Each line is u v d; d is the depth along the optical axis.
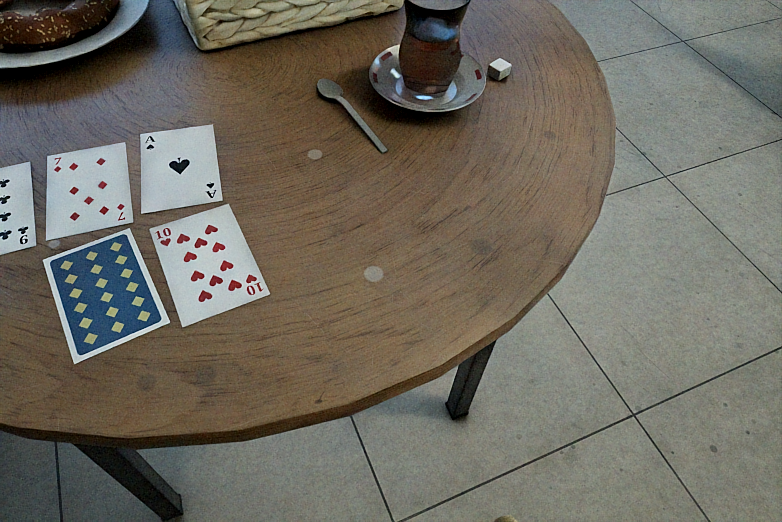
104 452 0.532
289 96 0.486
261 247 0.385
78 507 0.739
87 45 0.490
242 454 0.790
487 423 0.833
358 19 0.567
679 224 1.094
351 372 0.331
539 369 0.891
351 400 0.321
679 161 1.206
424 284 0.372
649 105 1.322
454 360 0.344
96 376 0.323
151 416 0.310
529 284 0.375
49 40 0.487
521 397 0.861
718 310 0.975
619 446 0.821
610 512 0.764
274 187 0.420
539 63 0.533
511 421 0.837
